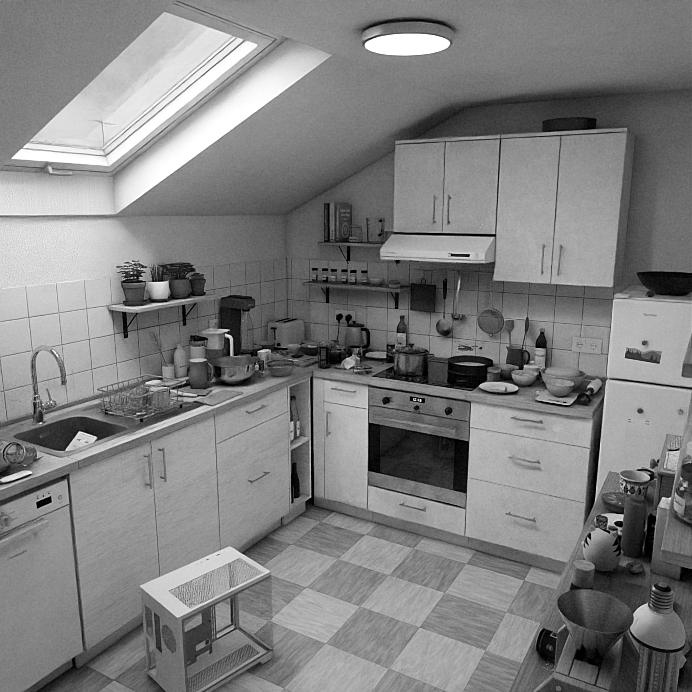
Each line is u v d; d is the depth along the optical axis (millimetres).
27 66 1770
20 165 2636
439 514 3506
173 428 2795
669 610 1139
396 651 2695
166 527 2853
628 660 1134
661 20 1961
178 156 2856
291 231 4375
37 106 1976
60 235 2904
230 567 2771
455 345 3913
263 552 3473
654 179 3212
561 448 3095
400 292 4036
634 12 1882
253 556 3432
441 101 3347
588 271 3148
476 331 3828
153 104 2822
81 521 2450
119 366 3269
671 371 2749
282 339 4209
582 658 1104
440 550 3497
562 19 1953
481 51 2347
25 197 2717
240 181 3357
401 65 2576
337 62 2462
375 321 4165
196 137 2784
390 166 3919
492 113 3553
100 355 3160
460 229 3437
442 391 3337
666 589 1138
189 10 2072
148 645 2529
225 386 3382
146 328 3398
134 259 3286
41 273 2843
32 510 2266
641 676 1163
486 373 3592
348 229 4080
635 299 2796
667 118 3135
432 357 3992
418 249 3418
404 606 3002
